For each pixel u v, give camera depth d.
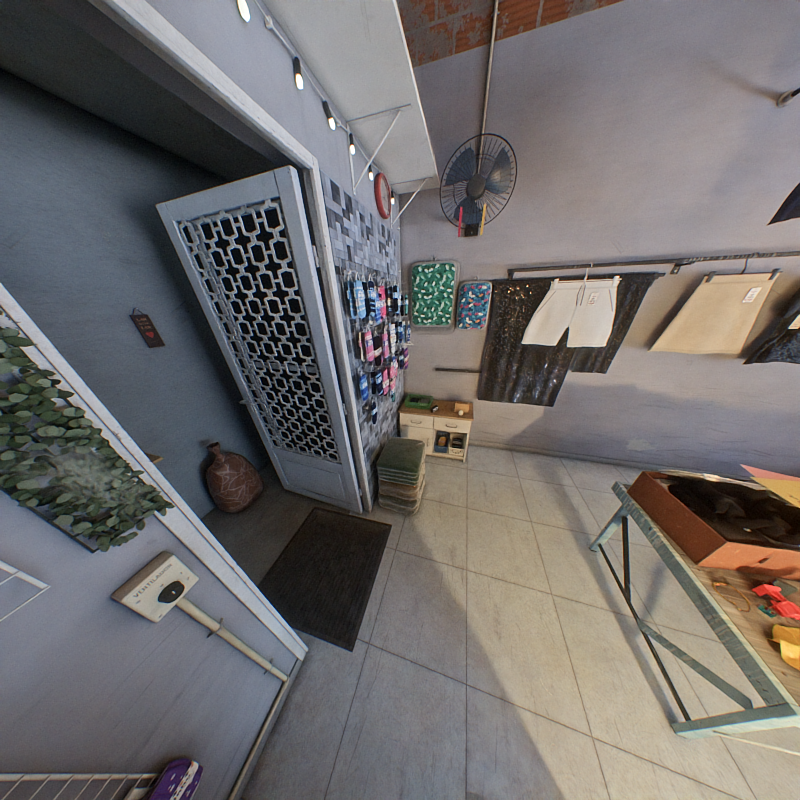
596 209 1.312
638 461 1.998
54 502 0.296
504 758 0.765
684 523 0.821
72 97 0.933
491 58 1.142
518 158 1.297
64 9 0.350
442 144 1.354
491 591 1.201
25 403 0.266
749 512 0.776
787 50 0.938
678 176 1.173
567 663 0.958
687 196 1.197
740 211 1.174
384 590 1.218
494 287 1.645
